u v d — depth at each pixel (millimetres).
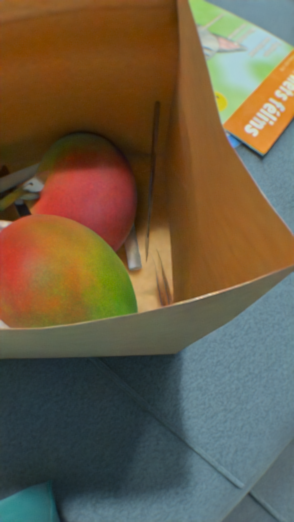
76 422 360
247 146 404
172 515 345
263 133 396
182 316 103
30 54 240
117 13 204
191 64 117
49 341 133
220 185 106
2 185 335
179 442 357
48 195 309
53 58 249
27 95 293
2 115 316
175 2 197
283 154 403
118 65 263
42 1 186
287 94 407
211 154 105
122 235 327
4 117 319
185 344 268
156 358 369
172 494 349
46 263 231
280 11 450
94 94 302
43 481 351
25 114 320
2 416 360
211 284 169
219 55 417
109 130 357
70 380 366
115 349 251
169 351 331
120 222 318
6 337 108
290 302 377
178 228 339
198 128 126
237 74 411
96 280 249
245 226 104
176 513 346
